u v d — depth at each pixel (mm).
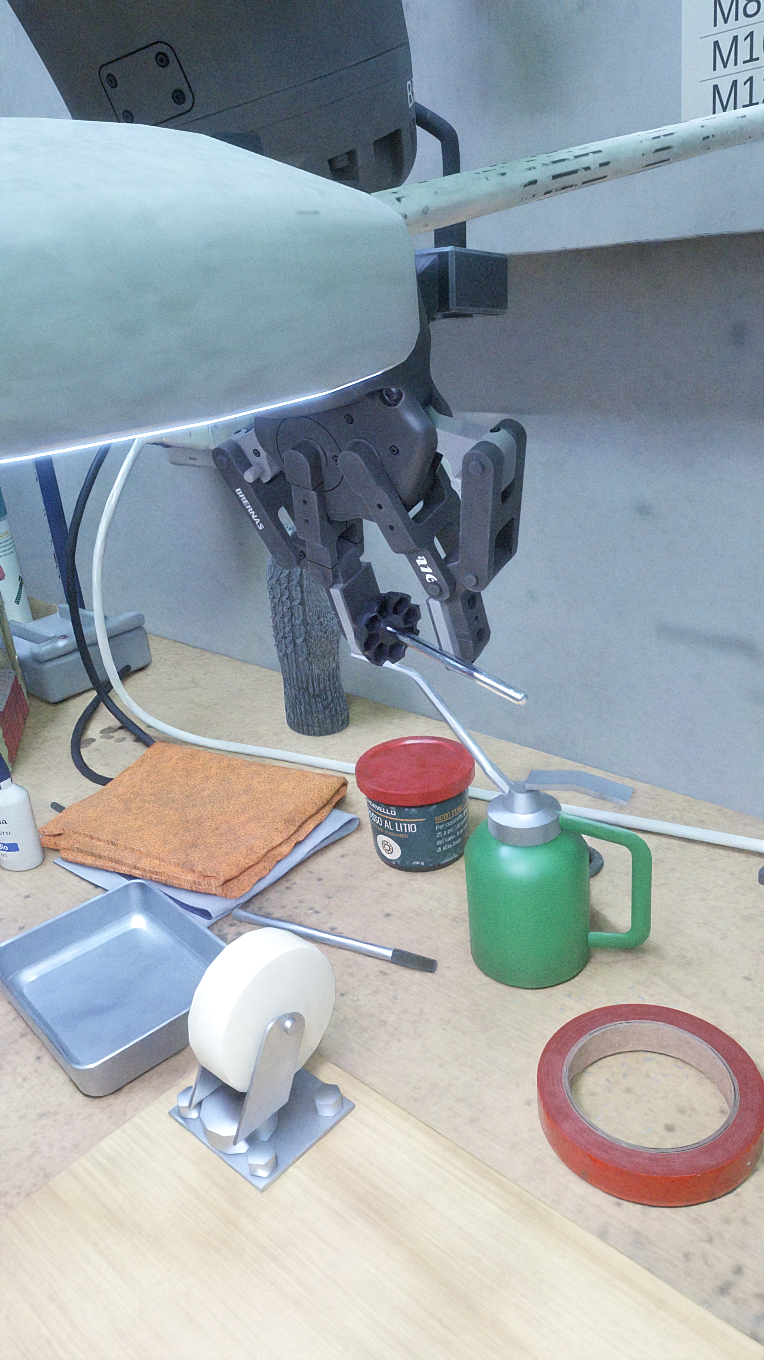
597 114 565
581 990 558
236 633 1082
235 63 252
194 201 103
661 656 718
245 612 1056
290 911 652
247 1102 435
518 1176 450
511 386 725
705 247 595
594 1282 378
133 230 97
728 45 506
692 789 740
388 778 669
